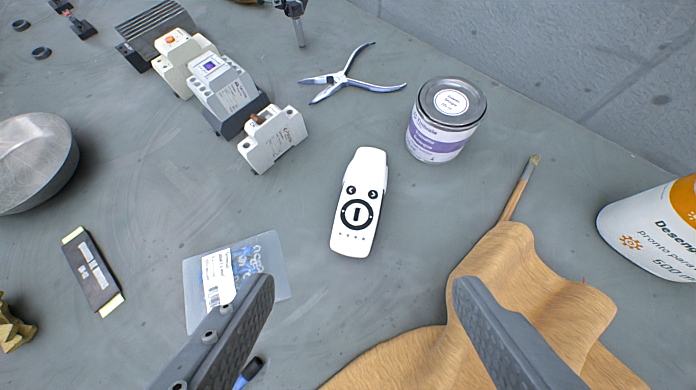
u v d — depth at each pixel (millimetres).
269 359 234
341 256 270
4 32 468
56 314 260
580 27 296
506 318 88
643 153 337
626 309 237
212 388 73
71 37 452
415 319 242
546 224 273
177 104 372
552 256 259
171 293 263
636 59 282
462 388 214
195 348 78
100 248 287
